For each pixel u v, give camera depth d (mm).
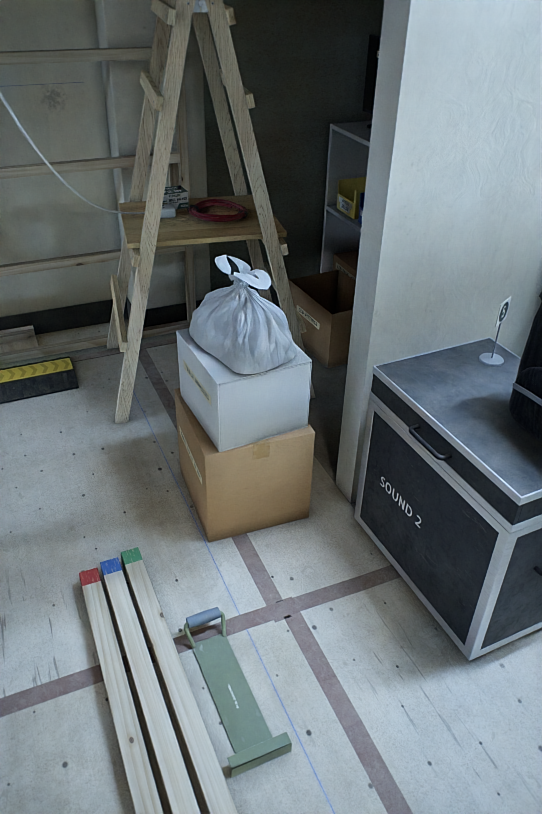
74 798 1375
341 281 2983
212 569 1878
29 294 2839
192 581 1842
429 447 1522
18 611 1749
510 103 1550
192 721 1463
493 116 1550
